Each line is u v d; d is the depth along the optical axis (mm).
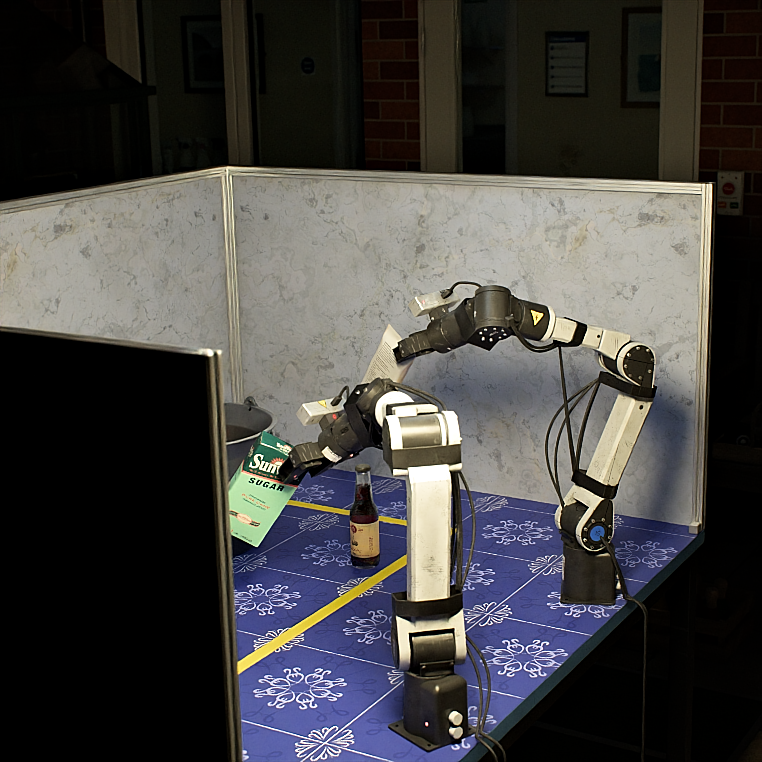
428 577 1881
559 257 2724
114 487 1416
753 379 5009
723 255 4966
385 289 2940
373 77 5535
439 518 1855
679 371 2651
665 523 2726
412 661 1916
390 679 2114
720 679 4011
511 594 2412
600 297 2699
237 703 1425
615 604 2357
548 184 2682
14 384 1456
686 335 2628
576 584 2368
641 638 4216
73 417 1424
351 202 2936
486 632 2266
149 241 2892
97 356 1389
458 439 1866
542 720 3795
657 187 2578
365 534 2518
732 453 4477
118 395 1386
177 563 1395
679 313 2626
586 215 2677
